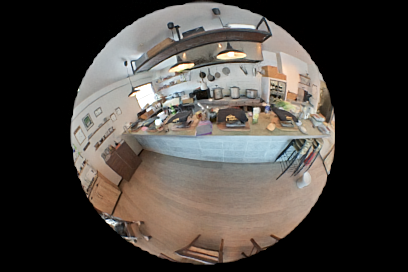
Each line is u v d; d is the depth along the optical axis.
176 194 1.228
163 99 3.024
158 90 2.927
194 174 1.537
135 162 1.803
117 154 1.286
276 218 0.431
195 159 1.839
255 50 1.020
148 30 0.273
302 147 0.526
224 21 0.356
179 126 1.021
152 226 0.631
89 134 0.656
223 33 0.460
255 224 0.527
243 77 2.140
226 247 0.315
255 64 1.638
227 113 0.831
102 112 1.018
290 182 0.778
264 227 0.410
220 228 0.641
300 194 0.463
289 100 1.413
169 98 3.189
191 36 0.527
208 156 1.634
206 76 2.456
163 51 0.706
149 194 1.216
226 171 1.452
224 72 2.133
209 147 1.448
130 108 1.944
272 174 1.089
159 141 1.790
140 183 1.436
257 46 0.917
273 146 1.059
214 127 0.922
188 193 1.228
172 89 3.048
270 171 1.152
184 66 0.850
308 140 0.440
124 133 1.599
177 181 1.455
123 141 1.495
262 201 0.798
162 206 1.020
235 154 1.400
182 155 1.886
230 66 2.025
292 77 1.174
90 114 0.643
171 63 2.243
